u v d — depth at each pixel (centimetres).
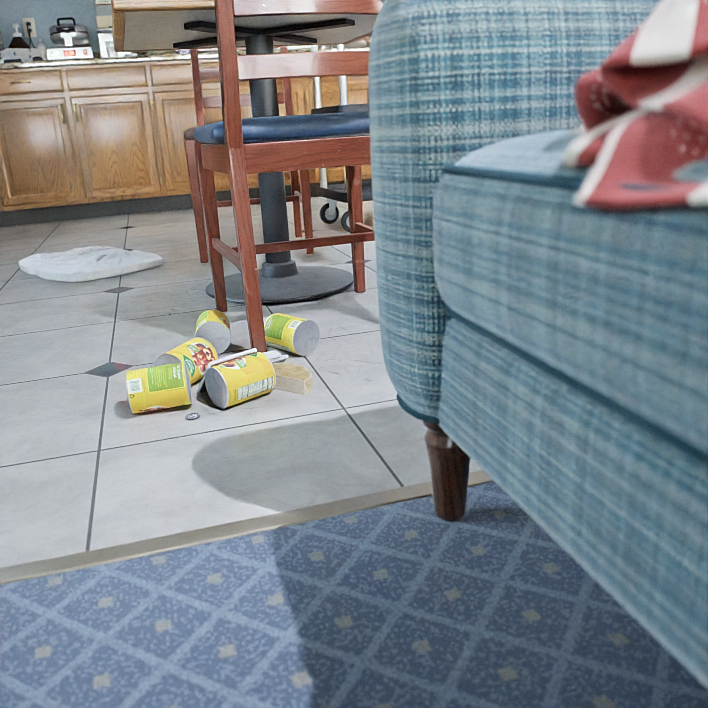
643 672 57.3
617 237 35.4
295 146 136.2
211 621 66.9
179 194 419.5
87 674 60.8
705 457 32.0
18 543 81.6
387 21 61.8
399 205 65.5
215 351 132.9
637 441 40.8
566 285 40.3
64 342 162.5
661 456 38.9
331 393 122.2
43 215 406.7
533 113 61.1
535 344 45.1
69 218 411.6
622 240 35.0
